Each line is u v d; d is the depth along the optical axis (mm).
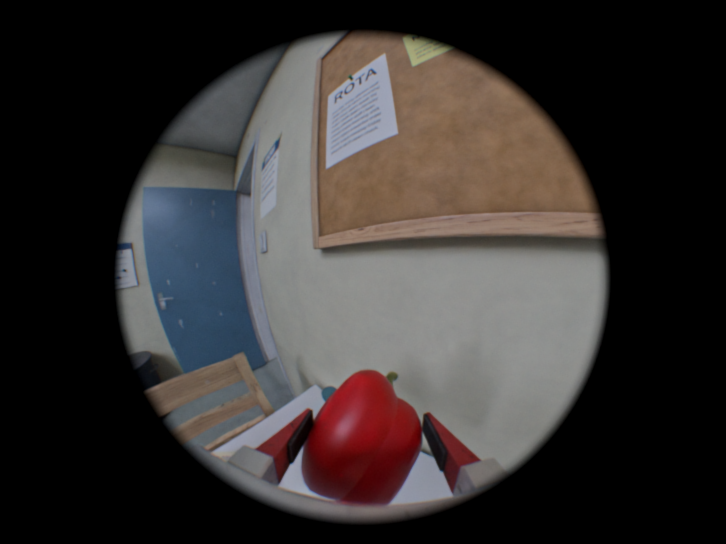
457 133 102
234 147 955
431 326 182
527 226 83
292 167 326
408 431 52
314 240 266
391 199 169
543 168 64
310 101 244
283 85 328
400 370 225
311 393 409
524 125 60
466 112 88
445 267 160
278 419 293
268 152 430
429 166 131
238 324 1147
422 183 142
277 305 542
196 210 779
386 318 225
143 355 447
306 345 437
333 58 154
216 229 946
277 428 264
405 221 157
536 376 95
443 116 103
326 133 212
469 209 119
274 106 388
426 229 144
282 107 341
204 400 703
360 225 205
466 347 154
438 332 176
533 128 56
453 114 96
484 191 105
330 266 285
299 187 315
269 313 660
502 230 98
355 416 55
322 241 251
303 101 261
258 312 1358
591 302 57
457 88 81
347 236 214
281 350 679
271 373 1227
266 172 450
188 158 711
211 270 946
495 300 128
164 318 619
